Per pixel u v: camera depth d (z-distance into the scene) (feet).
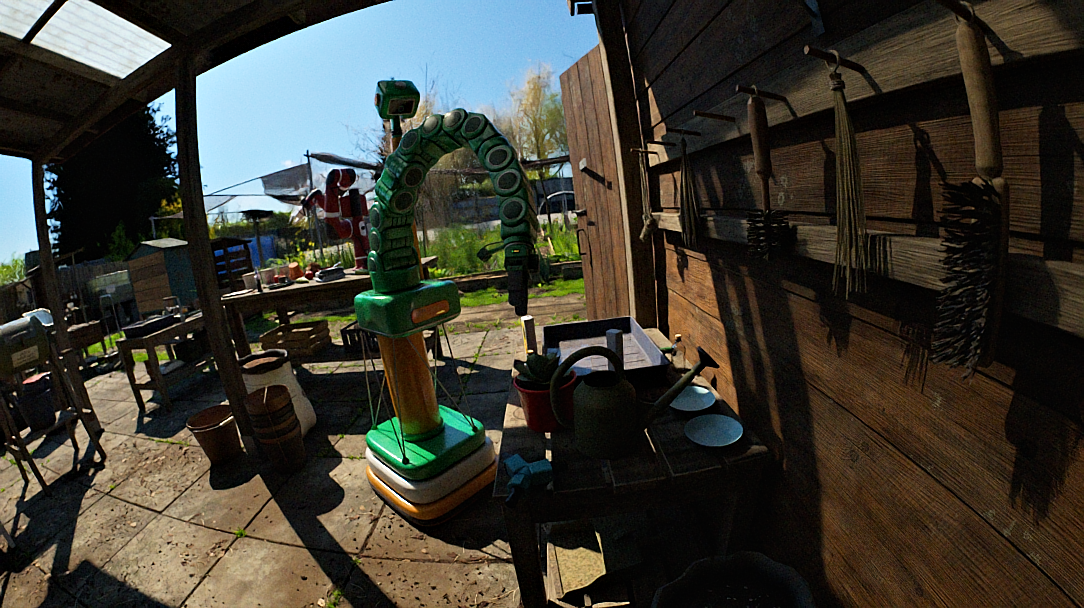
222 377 5.175
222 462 5.344
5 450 4.373
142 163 45.806
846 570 1.243
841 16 1.053
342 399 7.911
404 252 4.148
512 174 2.979
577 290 15.380
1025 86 0.402
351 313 16.905
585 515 2.163
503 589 3.119
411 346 4.369
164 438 6.137
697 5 2.254
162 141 52.330
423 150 3.623
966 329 0.584
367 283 7.593
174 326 8.091
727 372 2.855
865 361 1.310
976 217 0.536
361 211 9.036
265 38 5.021
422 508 4.031
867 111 1.100
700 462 2.075
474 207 63.658
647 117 4.068
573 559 2.871
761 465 1.988
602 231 7.655
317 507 4.437
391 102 4.143
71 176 35.568
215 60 5.097
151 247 9.970
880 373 1.210
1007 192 0.480
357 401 7.745
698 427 2.394
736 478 2.081
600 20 3.956
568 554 2.936
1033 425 0.469
